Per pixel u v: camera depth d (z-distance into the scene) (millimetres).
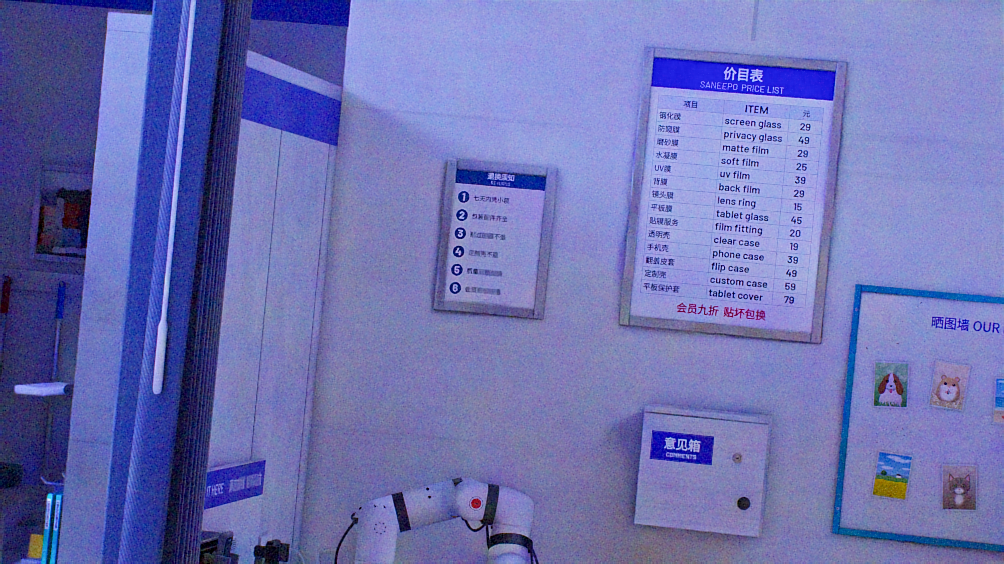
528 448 5404
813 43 5314
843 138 5300
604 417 5377
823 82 5302
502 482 5412
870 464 5272
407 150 5458
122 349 4125
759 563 5318
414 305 5450
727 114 5335
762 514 5265
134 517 4049
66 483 4220
